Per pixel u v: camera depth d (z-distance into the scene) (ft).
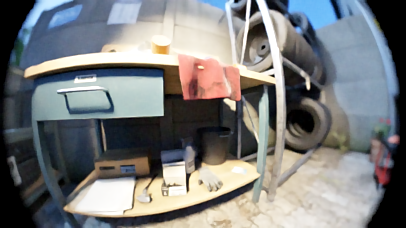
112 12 2.071
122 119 2.479
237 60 2.835
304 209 1.215
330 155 2.760
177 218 1.531
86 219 0.911
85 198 0.829
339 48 2.487
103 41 2.118
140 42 2.565
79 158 1.928
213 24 3.498
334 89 3.223
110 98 0.817
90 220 0.940
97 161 1.487
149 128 2.767
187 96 0.965
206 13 3.371
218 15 3.589
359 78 1.866
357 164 1.422
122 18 2.245
